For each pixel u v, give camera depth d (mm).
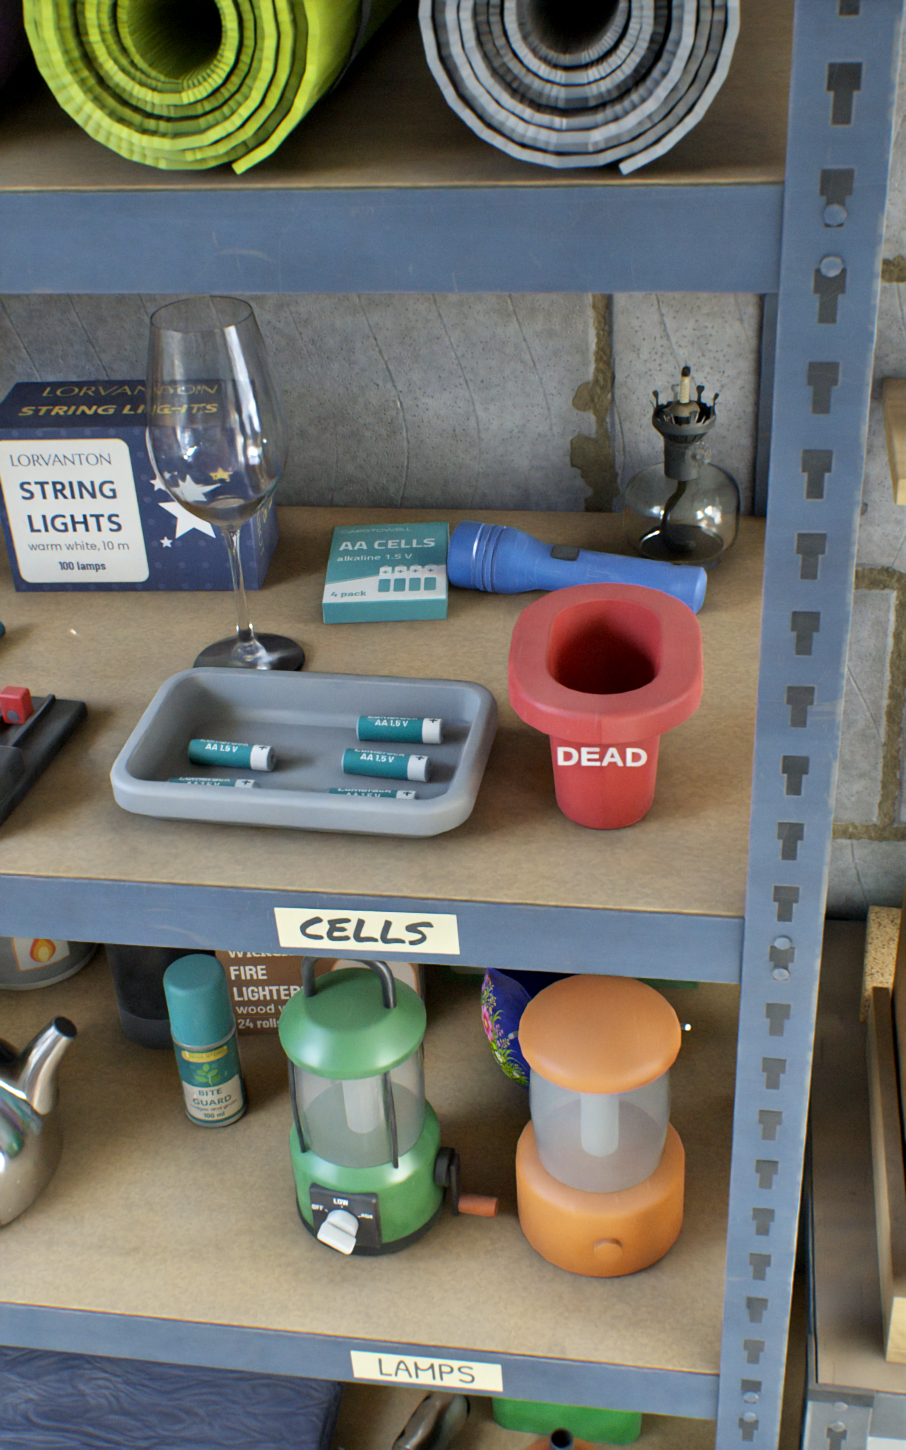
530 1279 1124
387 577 1139
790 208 661
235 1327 1108
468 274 699
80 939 939
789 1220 967
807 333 687
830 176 652
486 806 947
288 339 1213
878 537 1223
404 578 1137
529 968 898
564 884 887
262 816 920
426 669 1071
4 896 930
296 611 1141
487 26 652
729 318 1153
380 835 927
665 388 1188
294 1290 1128
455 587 1156
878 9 618
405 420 1232
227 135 692
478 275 698
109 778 991
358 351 1209
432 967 1384
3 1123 1173
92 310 1224
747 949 865
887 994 1241
